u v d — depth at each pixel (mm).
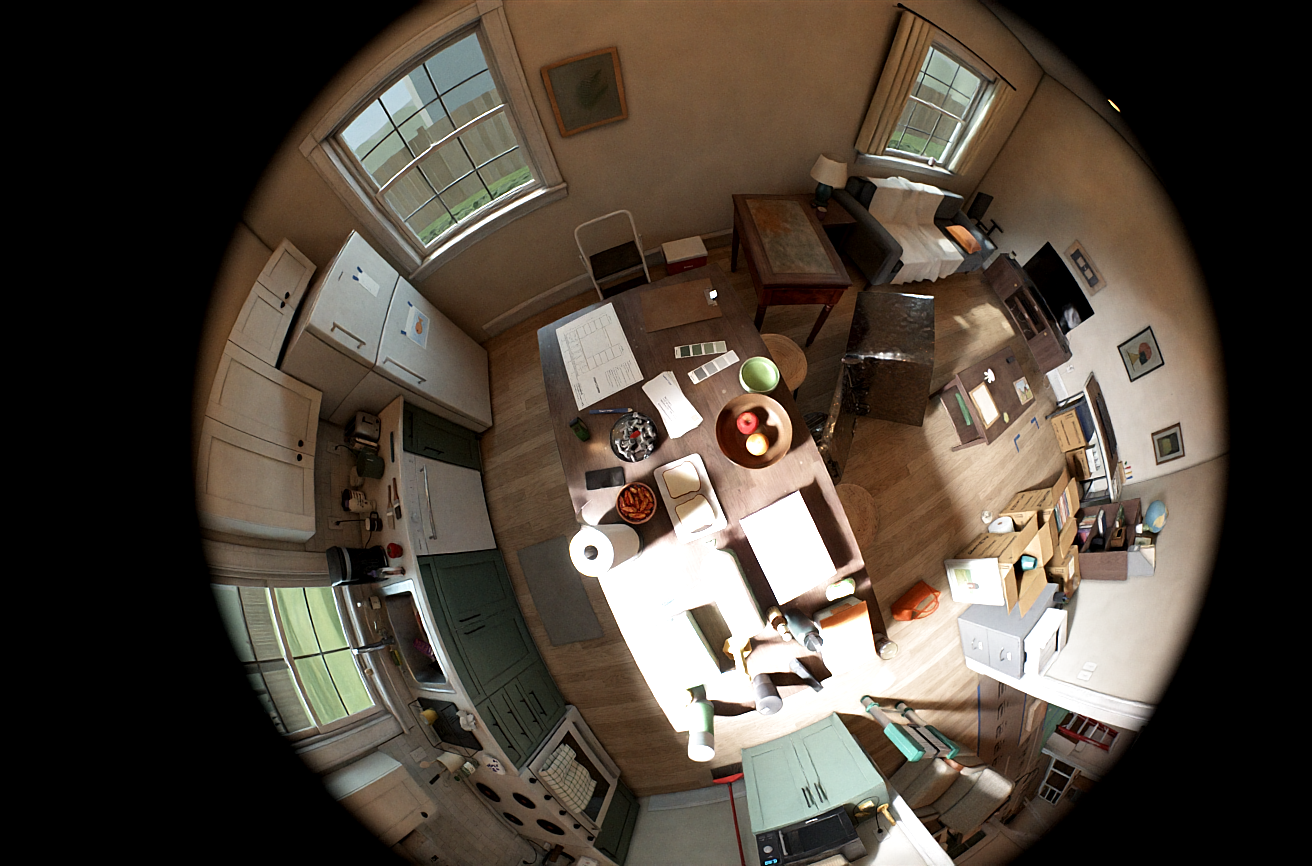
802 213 1567
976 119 924
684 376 1103
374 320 824
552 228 1590
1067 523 1182
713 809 1010
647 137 1219
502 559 1745
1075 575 1022
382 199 616
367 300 752
